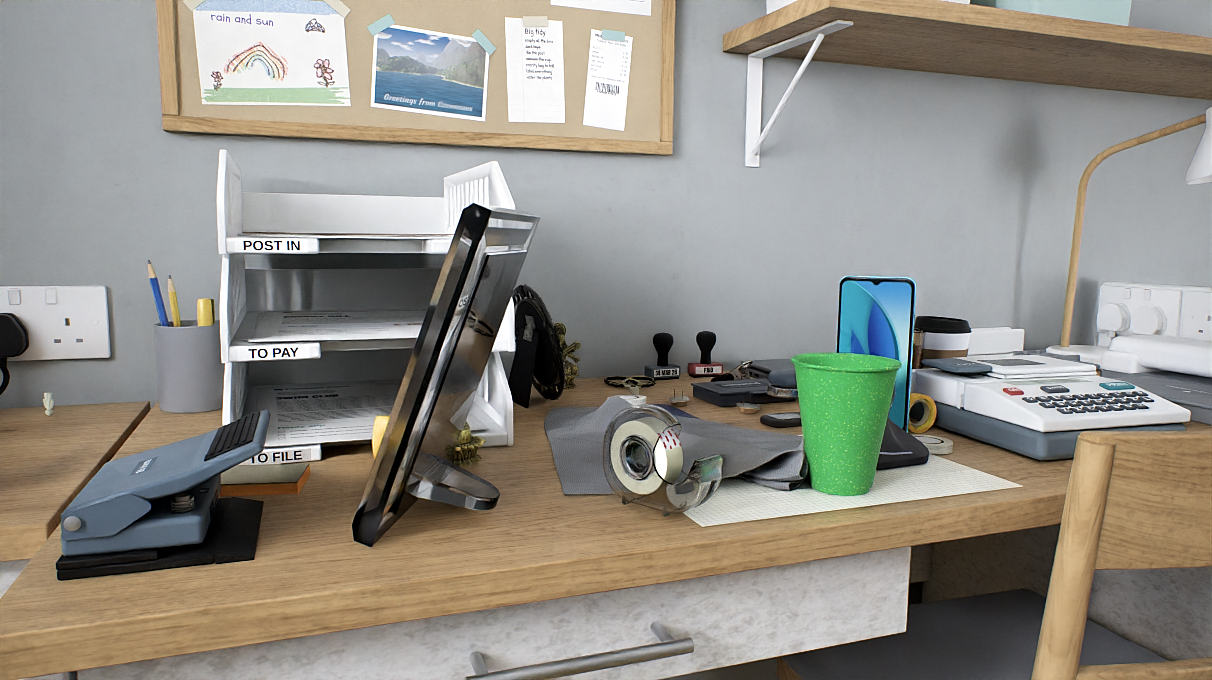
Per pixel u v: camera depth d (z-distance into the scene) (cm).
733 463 68.2
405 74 105.5
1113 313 145.1
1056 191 147.8
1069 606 61.0
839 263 133.5
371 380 106.2
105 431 83.5
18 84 92.5
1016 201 144.9
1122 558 60.6
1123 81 141.1
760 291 129.0
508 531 56.5
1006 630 101.3
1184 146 157.8
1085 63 127.1
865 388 62.1
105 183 96.5
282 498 63.0
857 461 63.7
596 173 117.3
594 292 119.4
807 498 64.1
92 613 43.7
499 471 70.8
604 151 115.6
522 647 54.5
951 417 85.5
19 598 45.4
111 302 98.2
